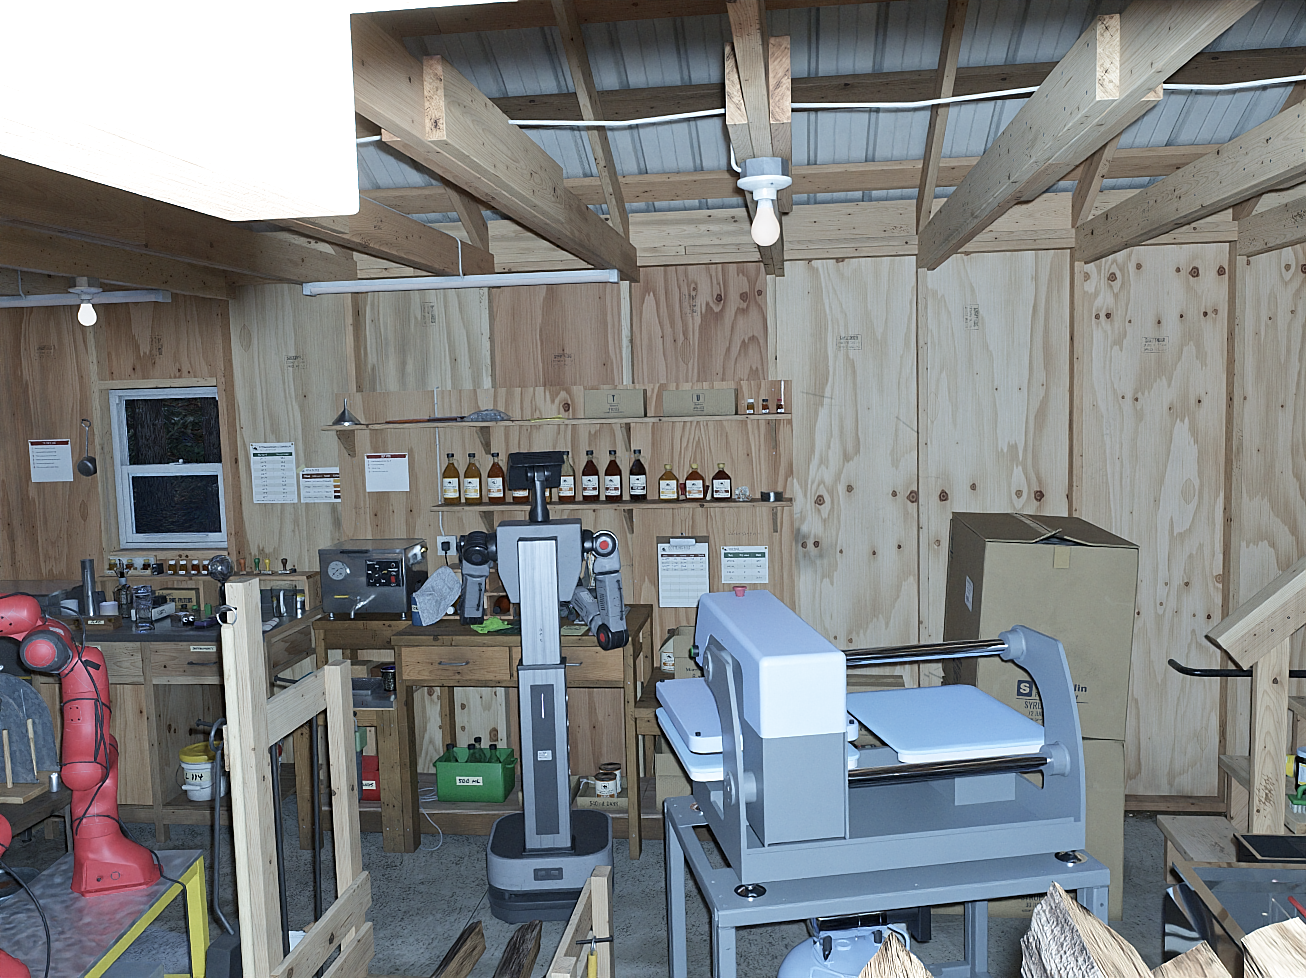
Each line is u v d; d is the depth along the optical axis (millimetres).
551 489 4824
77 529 5249
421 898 4024
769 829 2390
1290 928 683
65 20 174
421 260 3831
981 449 4667
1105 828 3678
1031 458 4644
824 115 4135
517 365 4893
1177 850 3950
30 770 3193
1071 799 2542
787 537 4710
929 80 3890
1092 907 2492
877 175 4398
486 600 4756
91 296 3983
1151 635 4650
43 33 169
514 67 3952
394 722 4377
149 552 5116
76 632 4547
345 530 4967
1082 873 2475
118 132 196
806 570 4814
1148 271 4511
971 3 3606
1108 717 3644
